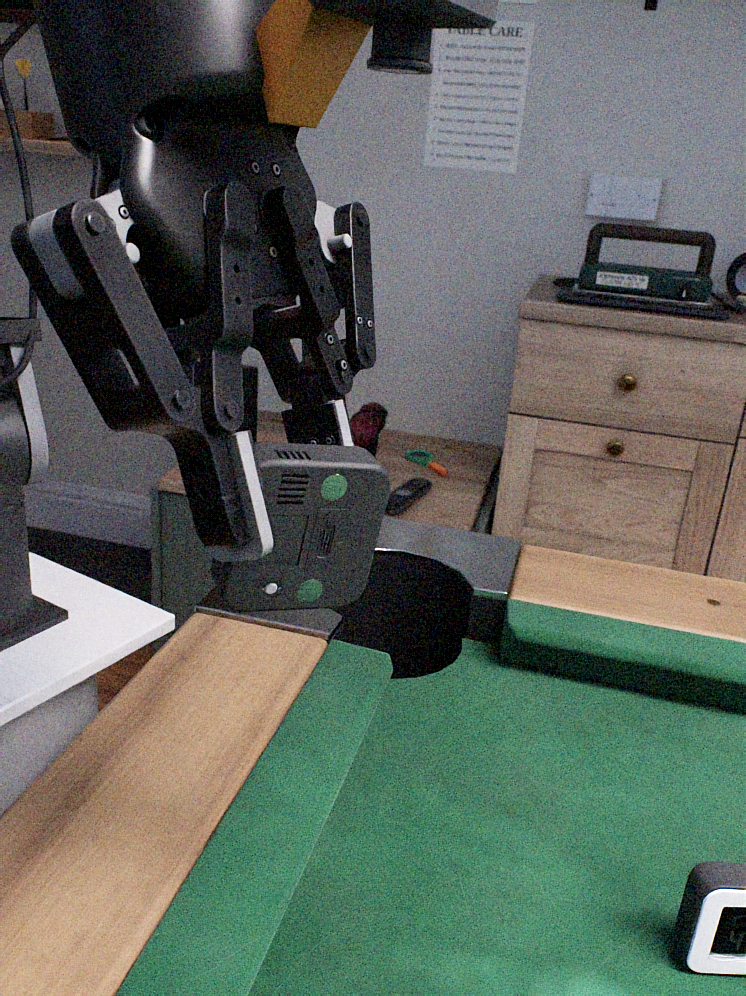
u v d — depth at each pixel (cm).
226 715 46.8
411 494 174.4
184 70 22.2
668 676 56.4
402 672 70.9
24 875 35.9
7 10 200.0
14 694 49.8
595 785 49.7
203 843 38.5
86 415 243.4
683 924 38.4
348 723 46.9
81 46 22.6
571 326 159.7
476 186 195.5
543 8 180.2
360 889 41.5
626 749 53.0
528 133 189.0
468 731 53.5
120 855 37.2
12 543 53.1
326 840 44.3
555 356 162.3
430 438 216.0
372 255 207.0
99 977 31.8
